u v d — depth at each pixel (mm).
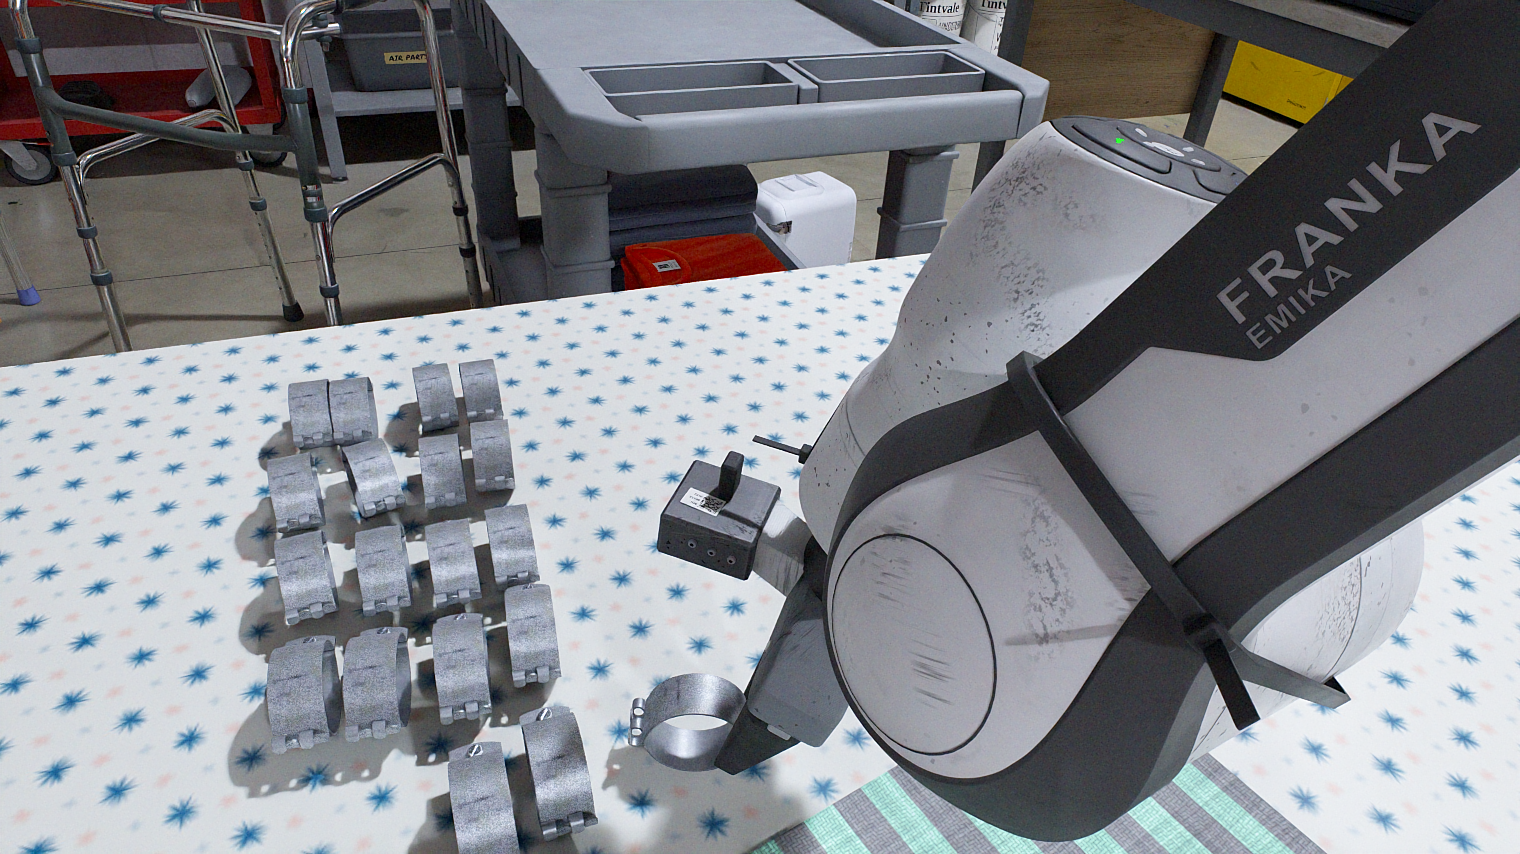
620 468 700
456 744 503
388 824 464
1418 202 145
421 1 1658
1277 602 171
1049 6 2260
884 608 210
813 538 403
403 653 527
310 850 451
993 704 193
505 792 431
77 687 518
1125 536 174
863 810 483
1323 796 508
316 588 542
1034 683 188
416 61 3073
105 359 777
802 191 2367
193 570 593
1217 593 169
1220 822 489
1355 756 530
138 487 653
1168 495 172
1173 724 183
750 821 477
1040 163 275
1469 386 142
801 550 410
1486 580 655
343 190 2926
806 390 799
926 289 312
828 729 383
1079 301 272
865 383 348
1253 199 165
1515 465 770
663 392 785
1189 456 169
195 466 674
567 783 444
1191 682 178
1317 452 156
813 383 809
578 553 625
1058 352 193
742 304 916
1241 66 4196
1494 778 523
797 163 3343
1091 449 182
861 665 218
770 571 410
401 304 2377
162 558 600
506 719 517
